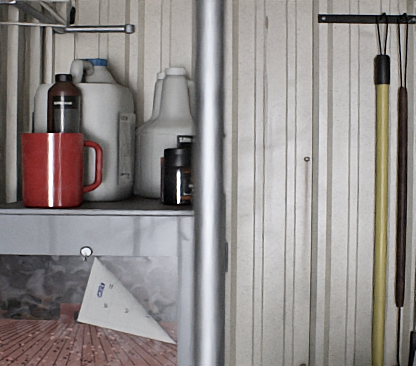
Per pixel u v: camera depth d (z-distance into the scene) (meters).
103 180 2.102
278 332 2.666
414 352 2.616
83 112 2.095
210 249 0.688
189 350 1.852
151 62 2.652
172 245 1.845
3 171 2.213
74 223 1.852
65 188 1.878
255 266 2.658
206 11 0.681
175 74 2.276
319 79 2.616
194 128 0.690
